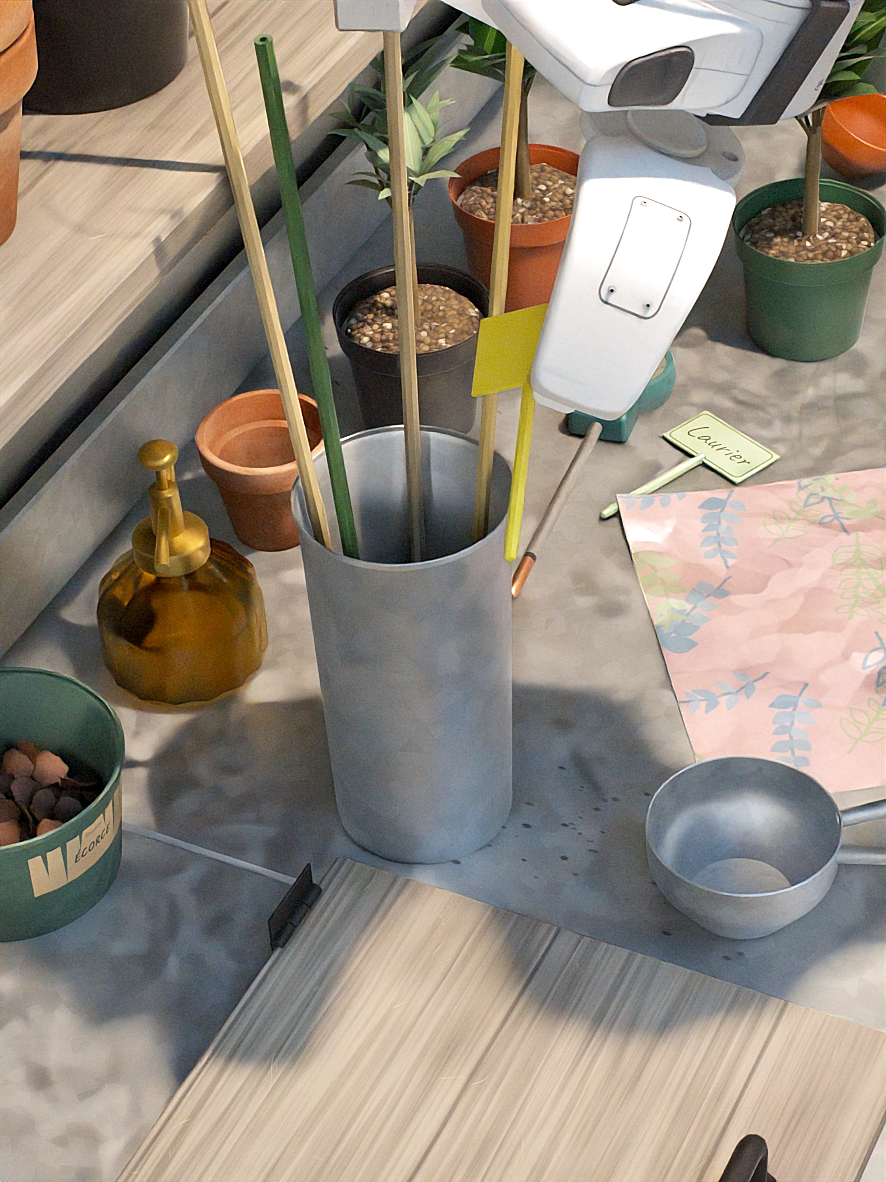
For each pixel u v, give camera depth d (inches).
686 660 54.65
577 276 36.09
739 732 52.99
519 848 51.02
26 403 39.36
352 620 46.88
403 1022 47.08
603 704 53.89
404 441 48.61
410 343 46.88
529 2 35.51
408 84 55.39
